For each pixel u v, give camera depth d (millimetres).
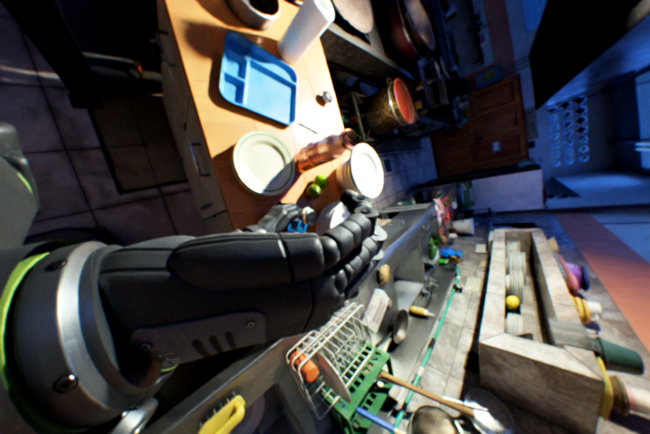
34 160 699
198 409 410
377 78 1583
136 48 876
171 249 56
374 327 866
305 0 488
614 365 542
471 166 4228
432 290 1444
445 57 3768
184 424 387
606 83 2742
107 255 50
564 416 526
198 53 457
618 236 1396
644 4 497
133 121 949
